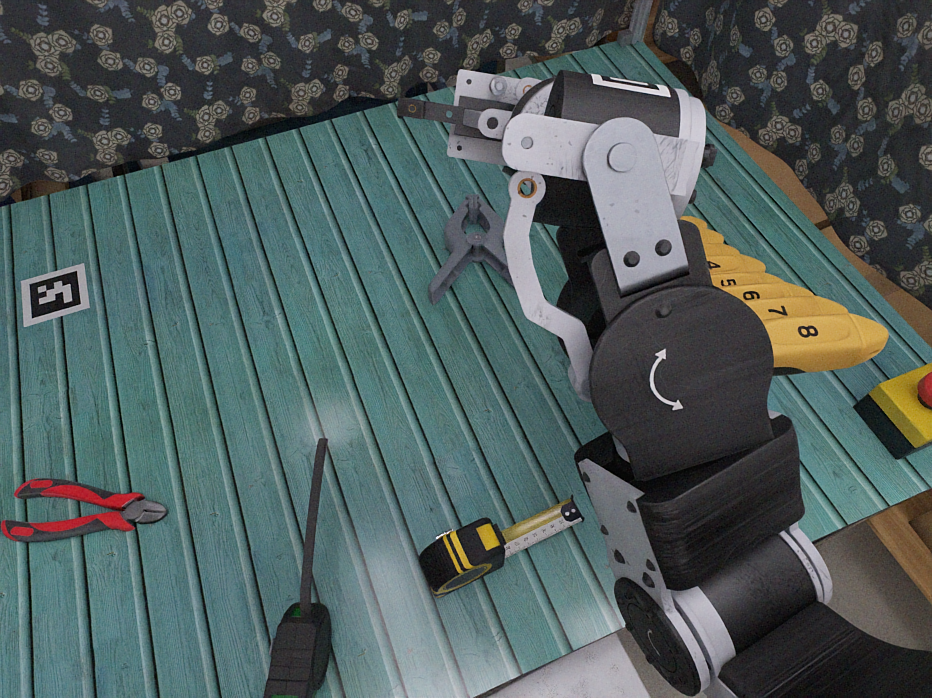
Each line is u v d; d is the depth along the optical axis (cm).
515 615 59.0
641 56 102.2
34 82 78.5
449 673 56.6
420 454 67.5
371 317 76.7
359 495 65.2
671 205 20.8
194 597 60.4
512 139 20.8
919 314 112.3
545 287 78.6
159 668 57.3
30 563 62.3
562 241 29.0
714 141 91.6
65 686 56.7
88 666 57.5
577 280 29.6
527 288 23.3
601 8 99.3
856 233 79.1
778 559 28.7
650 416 23.1
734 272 53.1
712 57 93.0
